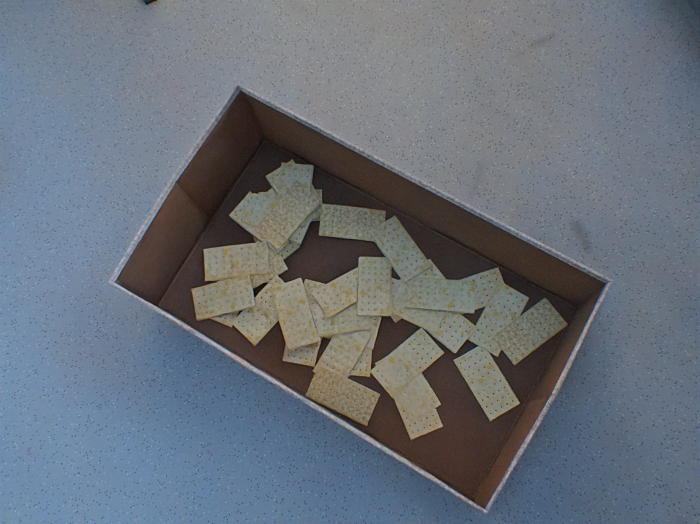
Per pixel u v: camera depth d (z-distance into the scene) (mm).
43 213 1188
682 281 1075
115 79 1233
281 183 1129
